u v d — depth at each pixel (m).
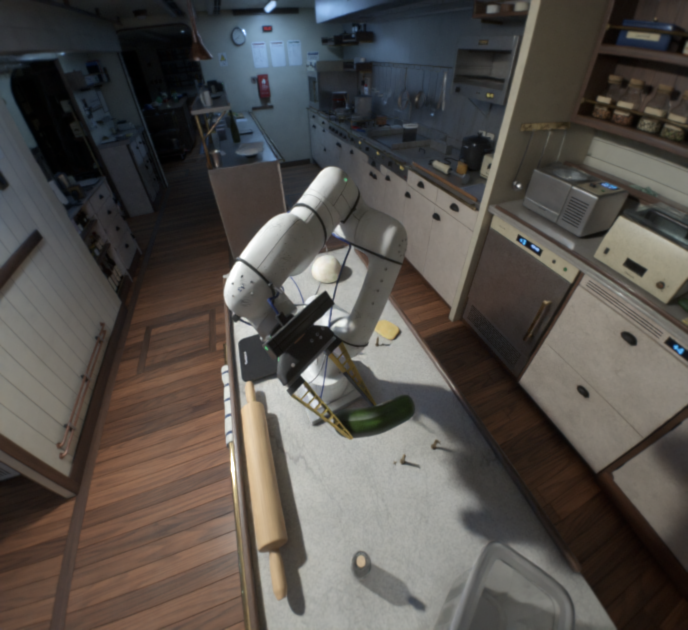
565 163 1.672
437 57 2.582
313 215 0.458
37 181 1.632
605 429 1.304
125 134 3.402
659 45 1.051
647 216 1.037
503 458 0.636
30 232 1.507
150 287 2.715
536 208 1.548
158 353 2.120
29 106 6.747
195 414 1.761
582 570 1.156
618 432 1.243
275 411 0.758
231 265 2.942
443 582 0.500
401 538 0.553
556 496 1.379
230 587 1.170
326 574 0.515
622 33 1.164
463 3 2.022
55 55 2.660
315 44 4.279
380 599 0.487
